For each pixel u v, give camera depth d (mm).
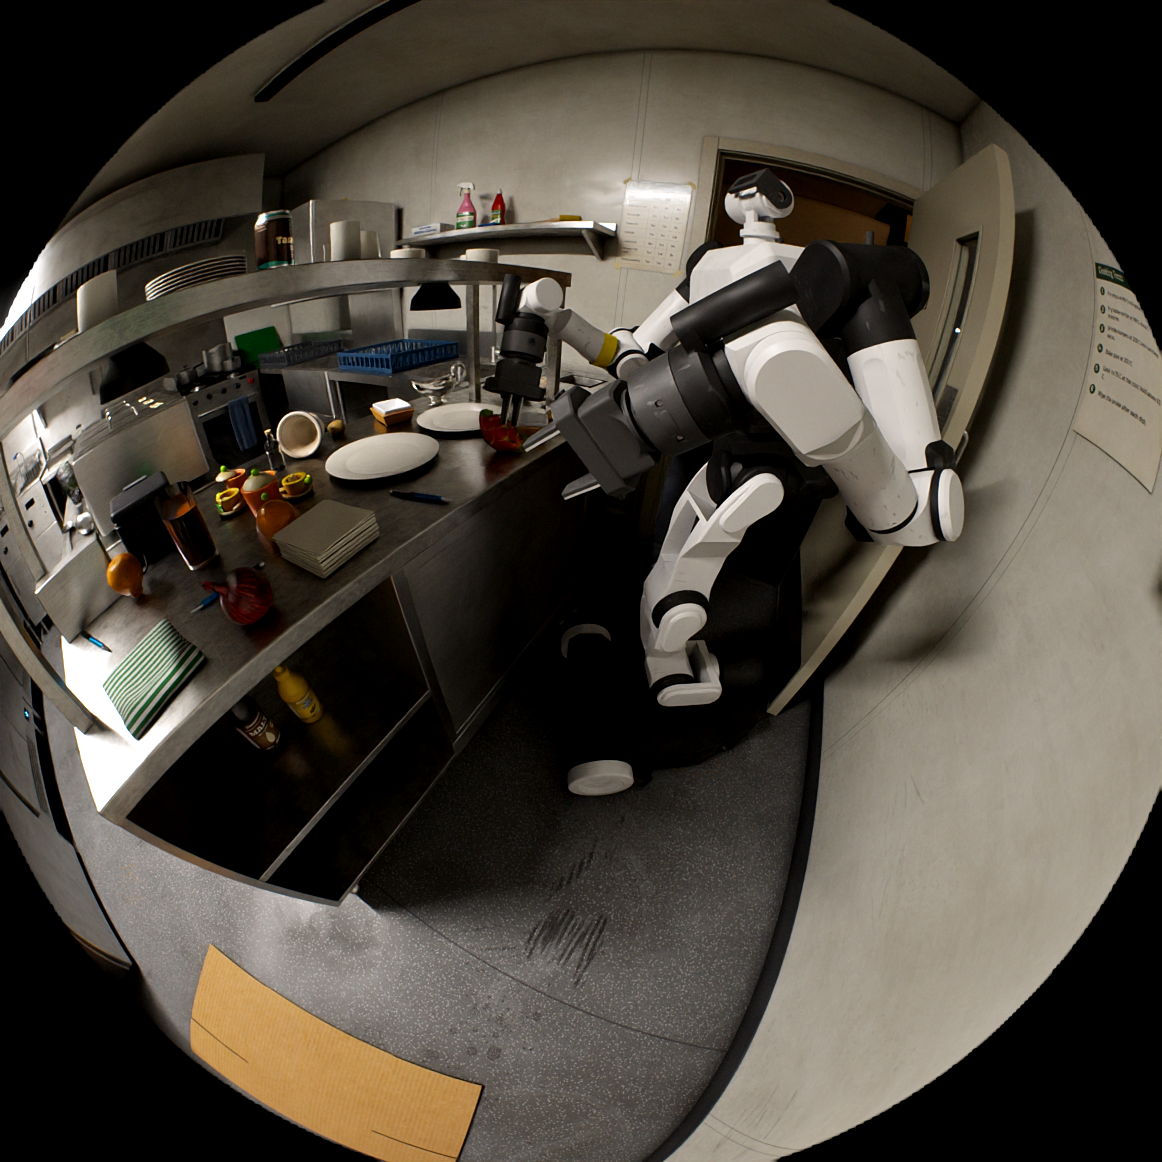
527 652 1277
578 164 1198
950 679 628
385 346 2198
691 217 1187
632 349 758
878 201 1566
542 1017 585
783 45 383
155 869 560
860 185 807
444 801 1040
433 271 520
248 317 2194
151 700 281
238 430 2093
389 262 442
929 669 725
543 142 1167
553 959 719
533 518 970
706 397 263
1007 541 540
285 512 527
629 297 1512
